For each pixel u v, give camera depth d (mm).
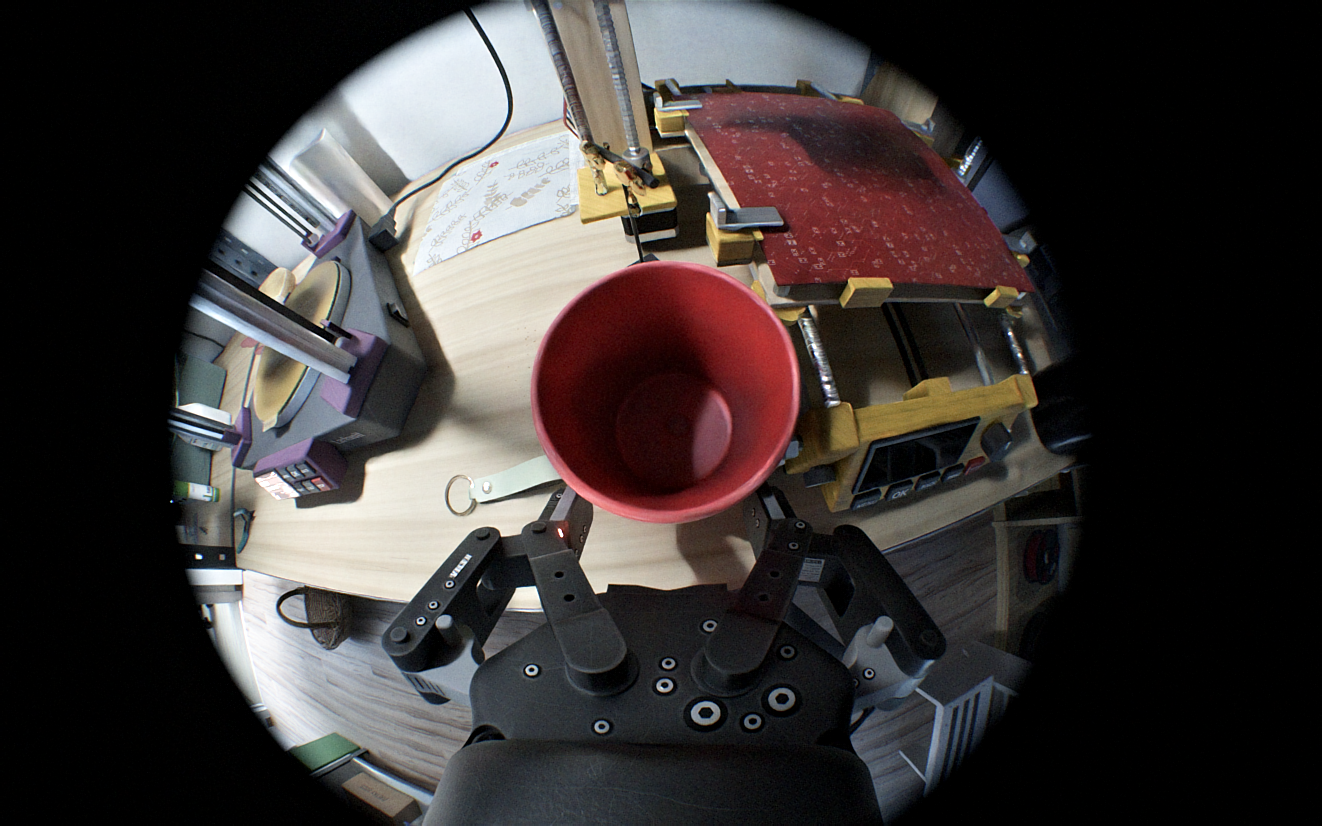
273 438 223
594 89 151
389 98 225
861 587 77
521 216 286
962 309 168
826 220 131
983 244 114
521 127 356
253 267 343
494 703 52
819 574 98
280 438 220
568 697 55
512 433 242
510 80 269
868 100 202
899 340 177
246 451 231
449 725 879
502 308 267
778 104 160
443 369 265
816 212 133
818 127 149
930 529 179
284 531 274
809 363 219
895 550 799
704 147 171
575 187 286
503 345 259
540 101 316
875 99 191
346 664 990
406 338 241
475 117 314
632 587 88
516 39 207
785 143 147
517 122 345
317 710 960
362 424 207
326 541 257
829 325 221
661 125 173
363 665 977
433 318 281
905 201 127
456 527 235
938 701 502
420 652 62
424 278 298
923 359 203
